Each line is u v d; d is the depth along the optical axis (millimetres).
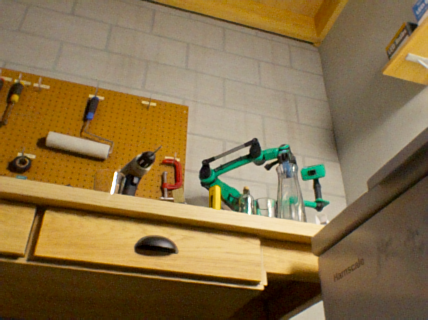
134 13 2272
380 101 1880
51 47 1977
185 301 1123
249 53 2375
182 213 1028
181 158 1827
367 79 2011
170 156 1816
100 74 1977
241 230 1076
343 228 928
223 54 2305
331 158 2123
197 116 2012
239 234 1080
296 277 1099
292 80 2359
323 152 2129
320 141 2165
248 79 2256
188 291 1054
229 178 1876
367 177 1877
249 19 2444
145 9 2317
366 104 1983
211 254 1027
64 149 1652
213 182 1583
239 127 2053
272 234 1095
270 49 2450
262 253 1090
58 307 1182
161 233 1018
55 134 1639
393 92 1801
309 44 2602
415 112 1645
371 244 829
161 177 1747
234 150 1559
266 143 2049
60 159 1655
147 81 2038
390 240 777
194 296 1087
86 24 2124
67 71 1929
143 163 1267
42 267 927
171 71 2121
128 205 997
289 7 2586
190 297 1094
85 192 982
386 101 1837
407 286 715
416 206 728
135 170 1287
